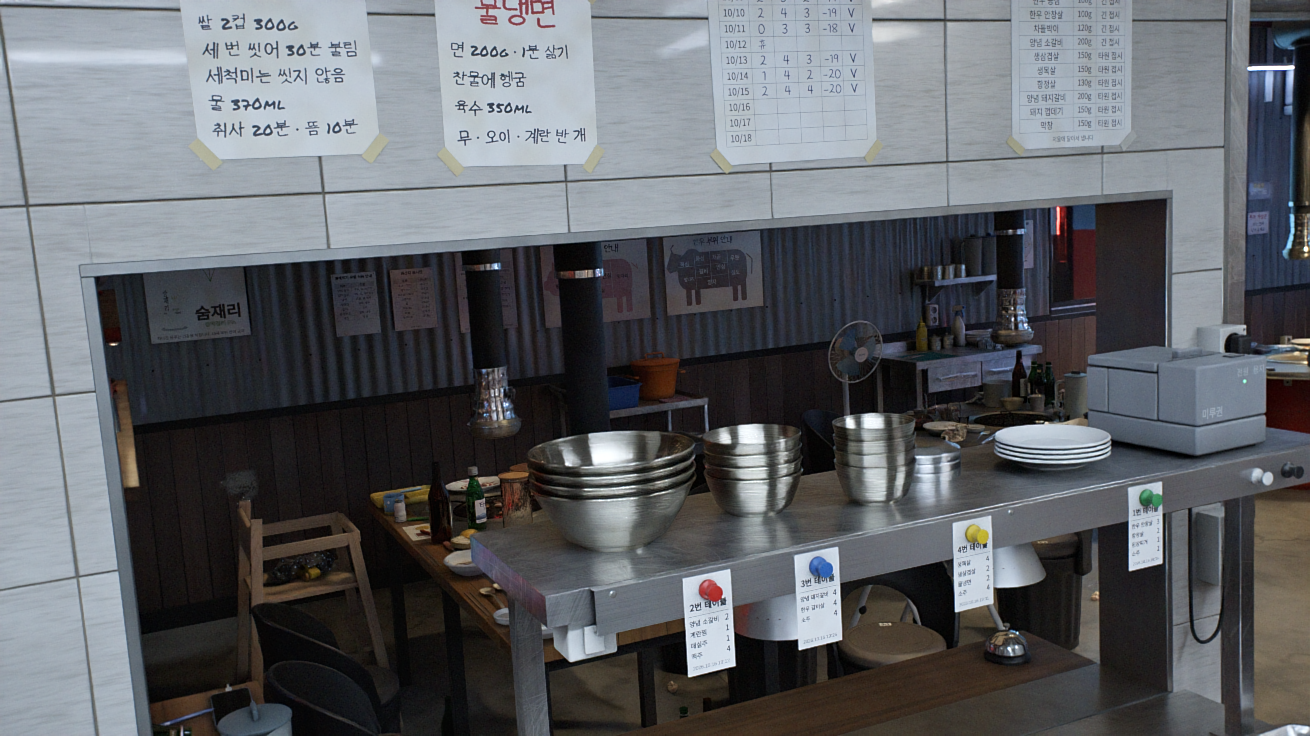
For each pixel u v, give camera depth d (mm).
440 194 1414
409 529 4010
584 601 1208
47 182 1240
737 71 1563
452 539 3734
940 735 1914
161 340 5236
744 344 6495
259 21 1309
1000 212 5256
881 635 3613
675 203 1547
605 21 1480
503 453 5967
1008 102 1760
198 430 5344
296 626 3614
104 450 1288
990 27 1731
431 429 5796
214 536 5420
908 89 1683
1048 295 7376
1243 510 1793
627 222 1521
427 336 5757
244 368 5400
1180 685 2043
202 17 1285
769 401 6600
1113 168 1860
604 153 1497
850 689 2112
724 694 4278
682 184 1548
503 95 1433
